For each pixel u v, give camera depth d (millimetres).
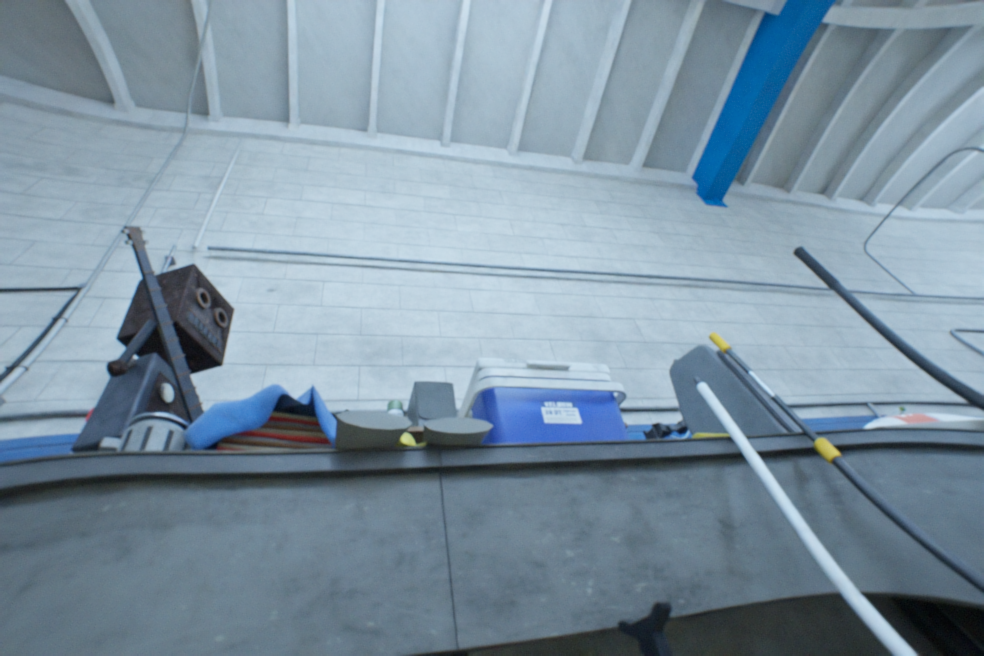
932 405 3089
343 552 944
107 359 2110
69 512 895
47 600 815
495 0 3646
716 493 1218
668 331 3073
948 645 1929
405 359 2471
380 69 3825
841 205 5263
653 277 3396
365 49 3712
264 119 3904
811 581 1092
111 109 3553
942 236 5302
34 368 2020
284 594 867
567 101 4244
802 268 4067
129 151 3294
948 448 1515
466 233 3401
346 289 2750
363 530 983
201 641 794
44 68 3488
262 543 922
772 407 1616
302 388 2225
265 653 798
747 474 1280
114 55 3449
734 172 4452
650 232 3949
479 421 1142
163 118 3619
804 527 1044
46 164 3001
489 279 3082
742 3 3687
